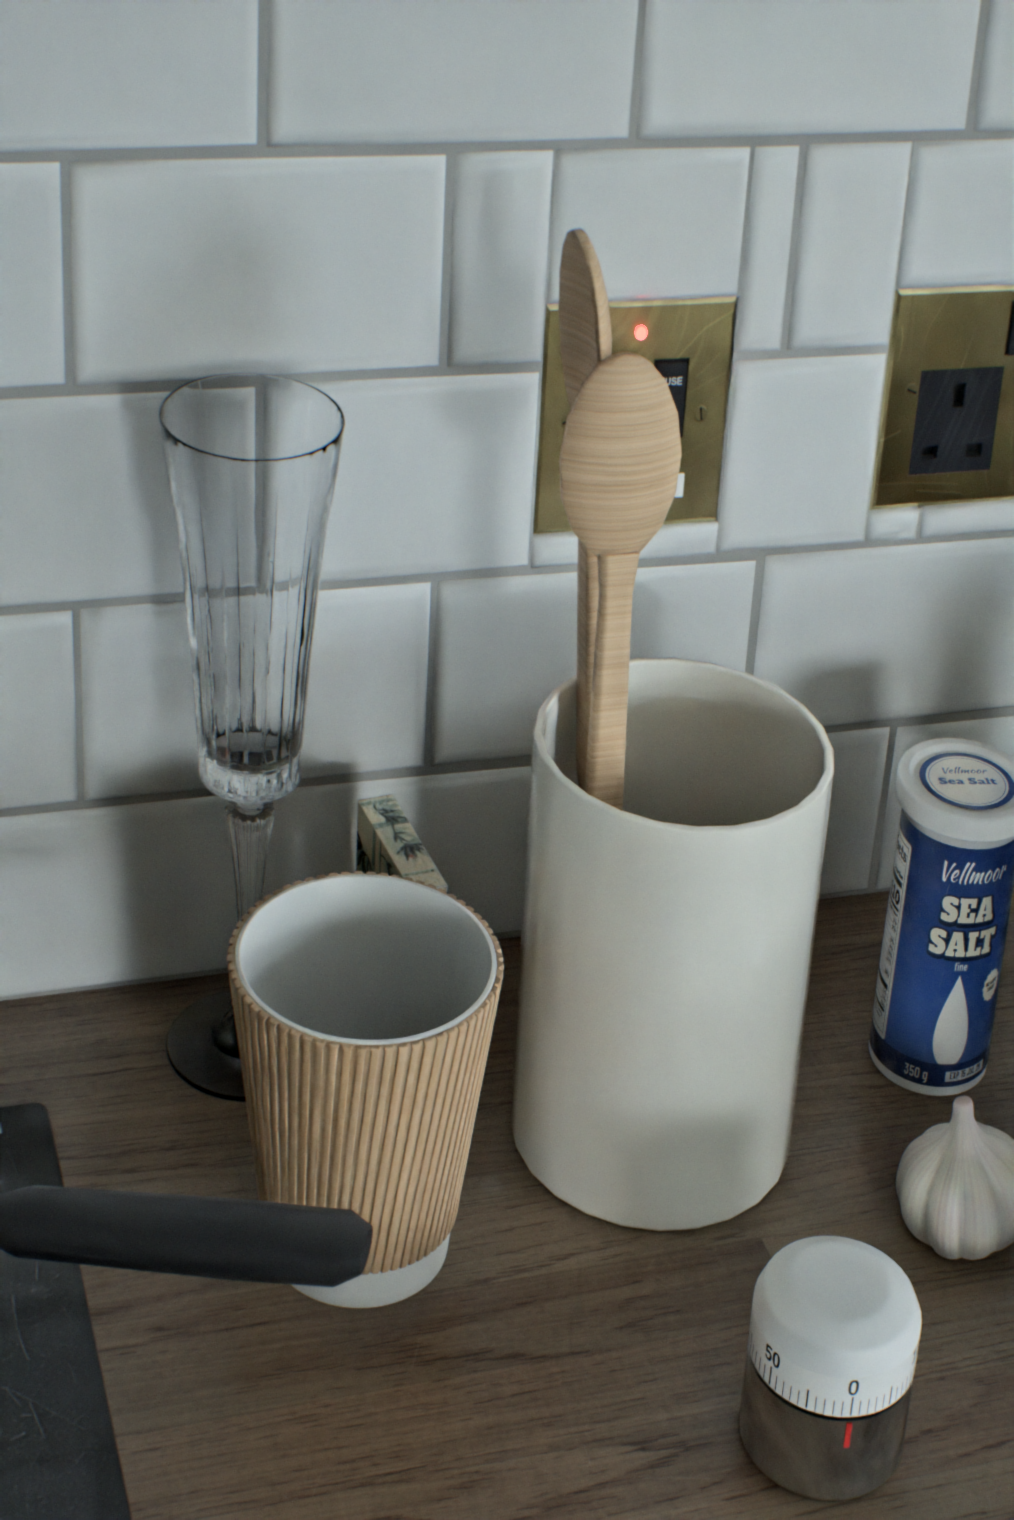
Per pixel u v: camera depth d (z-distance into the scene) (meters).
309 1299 1.007
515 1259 1.037
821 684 1.198
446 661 1.128
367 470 1.076
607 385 0.957
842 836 1.241
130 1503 0.919
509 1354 0.995
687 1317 1.021
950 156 1.100
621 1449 0.962
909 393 1.147
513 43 1.016
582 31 1.023
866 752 1.224
